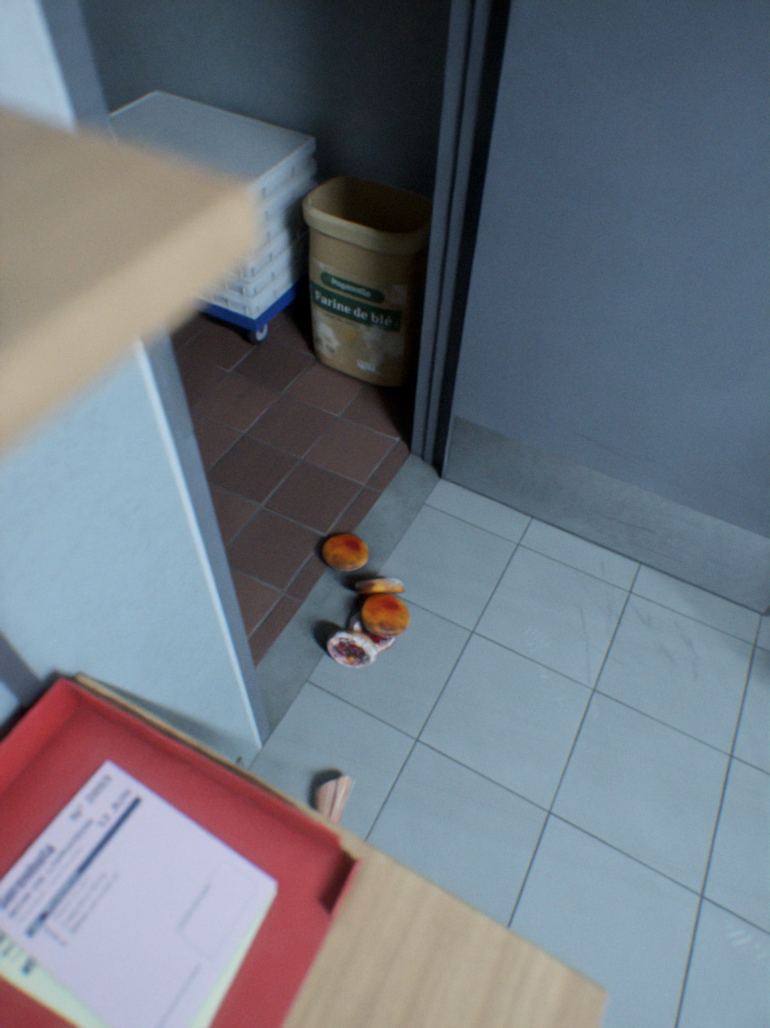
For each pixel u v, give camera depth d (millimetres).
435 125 1910
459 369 1655
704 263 1216
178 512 821
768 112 1032
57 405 158
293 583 1739
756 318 1236
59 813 669
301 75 2000
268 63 2025
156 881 631
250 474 1965
